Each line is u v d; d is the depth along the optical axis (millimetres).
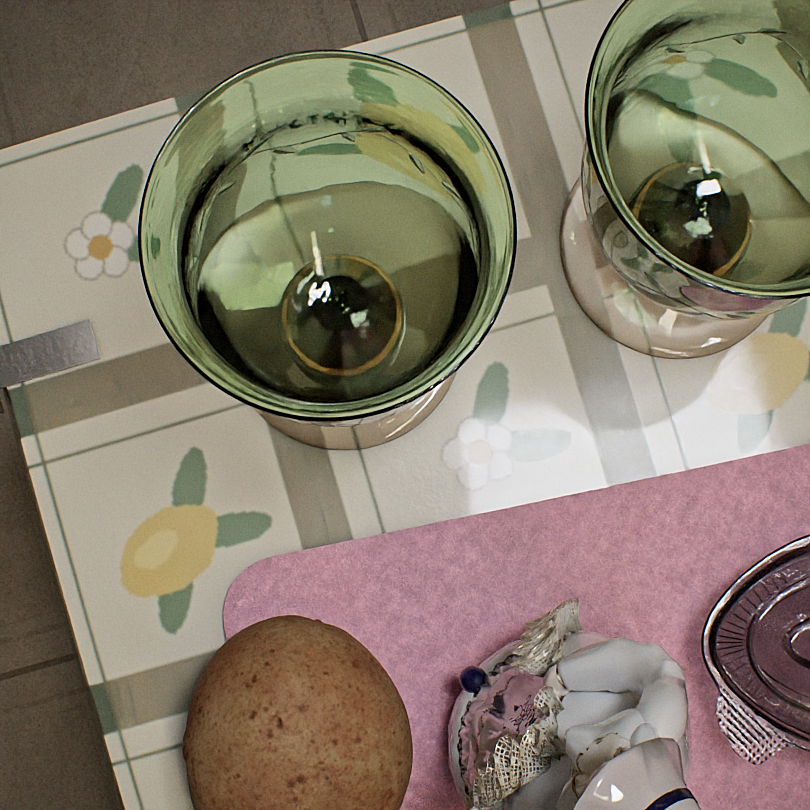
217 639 637
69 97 1425
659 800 406
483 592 635
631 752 409
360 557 636
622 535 637
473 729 578
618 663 490
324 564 636
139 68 1427
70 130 656
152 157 655
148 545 641
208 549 641
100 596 639
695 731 630
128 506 642
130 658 637
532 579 636
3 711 1376
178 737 634
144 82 1426
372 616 634
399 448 644
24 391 649
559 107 657
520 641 605
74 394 648
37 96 1425
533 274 653
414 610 634
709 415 646
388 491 643
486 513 638
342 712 571
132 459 644
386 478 643
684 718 455
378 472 643
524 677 563
